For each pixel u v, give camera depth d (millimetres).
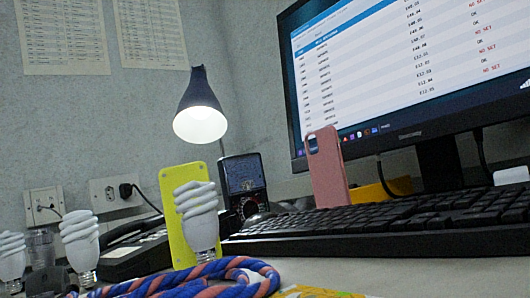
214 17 1222
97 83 932
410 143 539
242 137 1215
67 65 887
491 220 272
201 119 907
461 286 224
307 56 698
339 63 641
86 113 902
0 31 801
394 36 564
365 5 605
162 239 588
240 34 1170
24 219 774
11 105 791
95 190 854
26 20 837
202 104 795
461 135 703
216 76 1186
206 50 1177
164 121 1039
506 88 446
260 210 794
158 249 555
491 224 272
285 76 739
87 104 907
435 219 312
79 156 875
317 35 681
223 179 757
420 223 317
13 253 621
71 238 502
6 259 614
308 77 694
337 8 648
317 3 683
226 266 373
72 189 852
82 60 914
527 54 429
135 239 705
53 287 533
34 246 693
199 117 860
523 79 432
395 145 556
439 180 588
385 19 576
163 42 1078
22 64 819
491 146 646
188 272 369
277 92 1071
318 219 473
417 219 330
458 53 492
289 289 302
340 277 306
